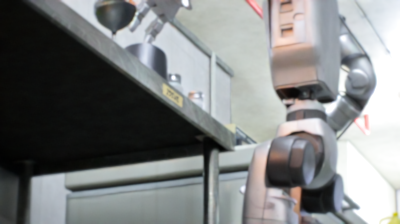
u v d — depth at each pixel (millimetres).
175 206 2401
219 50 8219
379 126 10047
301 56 1947
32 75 1921
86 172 2548
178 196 2407
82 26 1693
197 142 2317
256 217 1792
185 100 2061
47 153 2408
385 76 8740
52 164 2489
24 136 2283
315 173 1900
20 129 2235
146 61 2077
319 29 1955
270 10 2007
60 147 2361
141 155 2383
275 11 1995
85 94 2020
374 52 8228
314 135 1908
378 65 8498
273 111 9630
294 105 1970
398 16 7548
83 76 1926
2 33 1730
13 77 1931
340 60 2167
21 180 2451
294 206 2013
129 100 2052
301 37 1952
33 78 1936
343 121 2154
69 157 2438
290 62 1957
